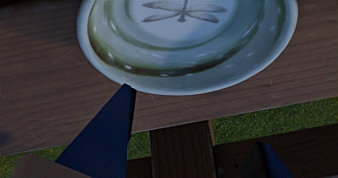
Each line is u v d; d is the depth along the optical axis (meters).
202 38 0.327
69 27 0.329
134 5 0.307
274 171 0.179
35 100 0.374
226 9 0.312
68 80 0.361
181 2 0.307
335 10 0.326
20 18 0.323
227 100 0.382
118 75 0.325
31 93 0.369
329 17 0.330
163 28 0.320
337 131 0.993
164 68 0.335
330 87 0.376
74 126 0.395
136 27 0.318
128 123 0.164
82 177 0.118
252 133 1.744
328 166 0.964
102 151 0.142
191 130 1.027
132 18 0.314
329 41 0.345
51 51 0.342
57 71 0.355
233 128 1.722
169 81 0.335
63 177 0.115
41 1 0.318
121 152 0.146
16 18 0.322
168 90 0.335
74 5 0.317
